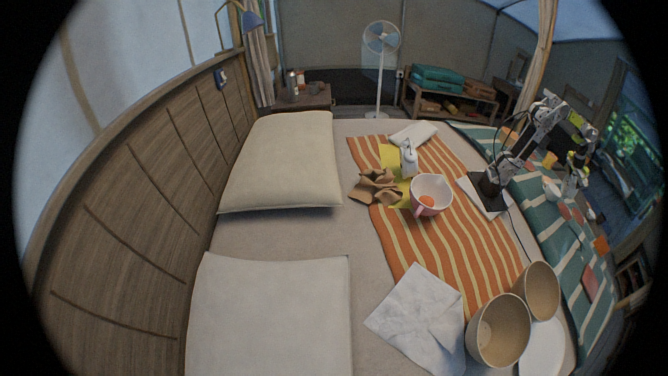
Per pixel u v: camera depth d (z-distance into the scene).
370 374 0.306
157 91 0.272
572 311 0.243
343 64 1.981
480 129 0.998
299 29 1.605
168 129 0.370
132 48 0.216
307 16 1.490
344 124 0.982
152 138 0.315
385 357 0.332
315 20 1.540
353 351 0.348
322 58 1.907
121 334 0.137
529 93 0.827
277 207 0.573
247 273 0.368
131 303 0.197
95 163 0.156
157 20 0.250
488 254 0.482
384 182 0.645
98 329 0.089
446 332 0.340
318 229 0.576
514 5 0.877
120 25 0.132
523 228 0.529
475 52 1.707
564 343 0.184
